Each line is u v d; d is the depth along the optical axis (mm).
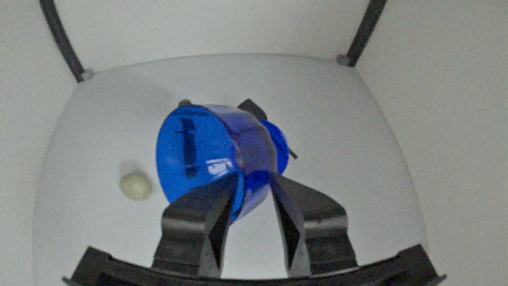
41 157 340
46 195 308
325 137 479
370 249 338
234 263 317
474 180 213
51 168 349
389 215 380
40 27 233
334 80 608
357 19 510
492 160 161
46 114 362
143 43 518
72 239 276
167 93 512
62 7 267
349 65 663
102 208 332
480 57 153
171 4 425
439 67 292
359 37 552
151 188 373
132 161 398
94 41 440
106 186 359
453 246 240
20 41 167
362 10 474
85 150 395
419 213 383
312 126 493
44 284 177
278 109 511
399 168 452
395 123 499
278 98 532
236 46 604
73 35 379
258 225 358
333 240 65
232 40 580
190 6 445
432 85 331
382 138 500
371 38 533
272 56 641
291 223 106
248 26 539
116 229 316
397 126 491
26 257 174
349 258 57
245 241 340
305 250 64
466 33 168
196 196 88
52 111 392
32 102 288
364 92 599
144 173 388
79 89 509
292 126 486
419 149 405
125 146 415
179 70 567
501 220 107
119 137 426
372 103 575
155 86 524
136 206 349
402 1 332
